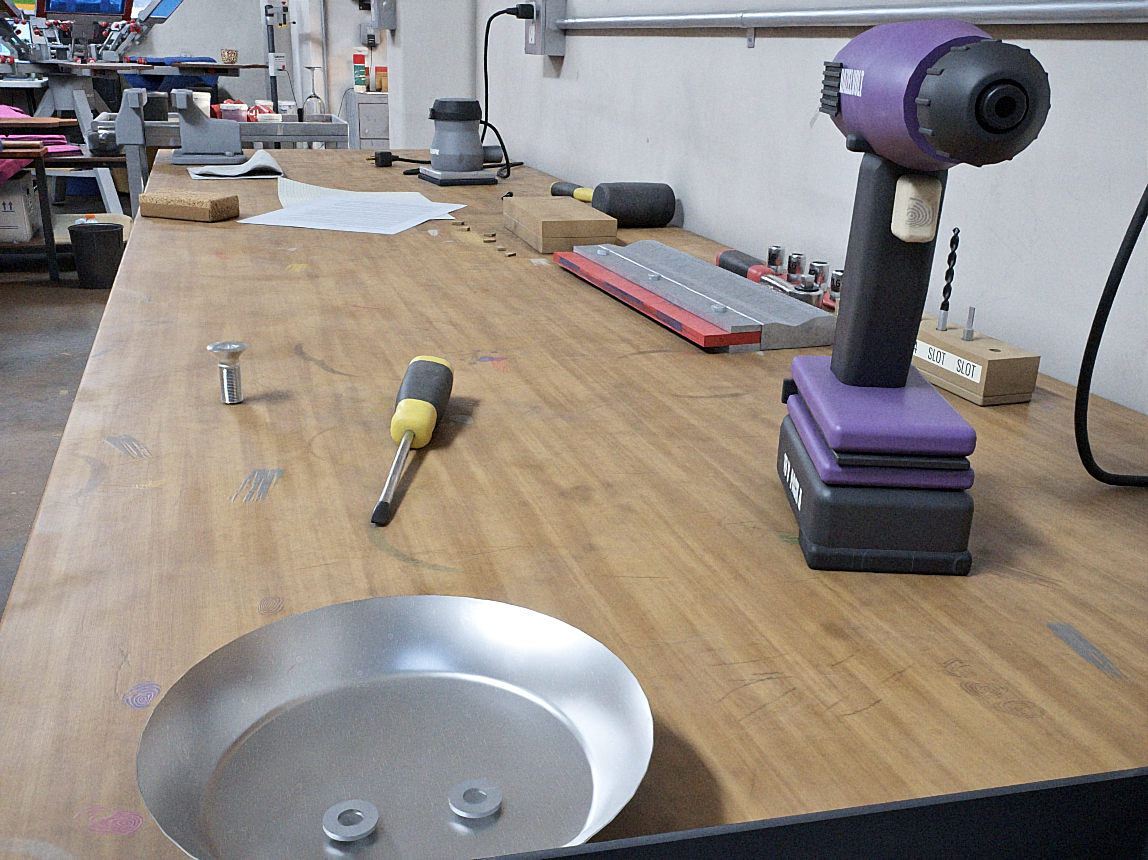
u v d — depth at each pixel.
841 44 1.061
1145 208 0.547
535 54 1.884
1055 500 0.589
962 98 0.382
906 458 0.484
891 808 0.231
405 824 0.313
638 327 0.924
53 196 7.241
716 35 1.315
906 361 0.529
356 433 0.656
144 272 1.076
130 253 1.165
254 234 1.299
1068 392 0.781
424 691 0.377
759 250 1.254
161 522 0.529
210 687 0.344
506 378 0.773
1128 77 0.736
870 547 0.497
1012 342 0.864
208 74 6.675
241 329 0.879
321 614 0.380
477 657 0.385
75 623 0.437
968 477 0.488
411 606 0.389
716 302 0.926
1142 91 0.726
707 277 1.023
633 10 1.557
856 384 0.537
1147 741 0.382
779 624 0.453
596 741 0.346
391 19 2.561
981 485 0.606
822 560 0.498
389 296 1.008
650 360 0.828
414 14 2.492
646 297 0.963
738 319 0.869
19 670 0.404
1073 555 0.524
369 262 1.157
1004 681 0.416
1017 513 0.571
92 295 4.852
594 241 1.244
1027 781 0.359
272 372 0.770
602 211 1.407
